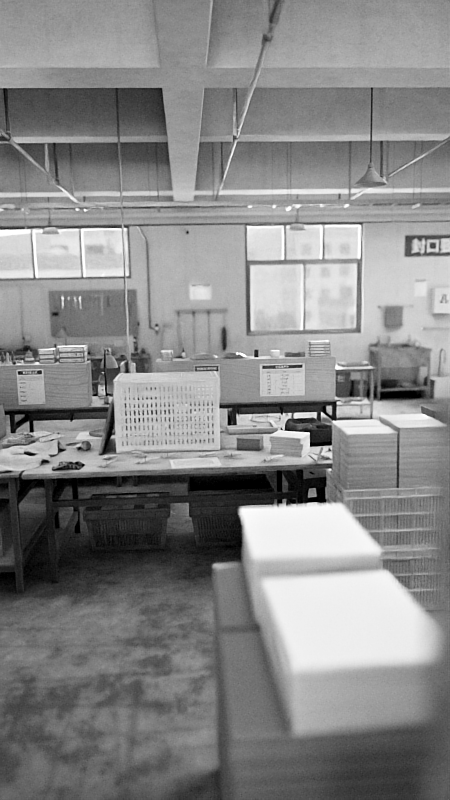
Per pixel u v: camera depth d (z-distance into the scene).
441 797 0.594
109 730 2.627
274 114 6.500
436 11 4.156
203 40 3.692
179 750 2.502
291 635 1.483
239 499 3.997
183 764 2.426
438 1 4.147
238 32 4.105
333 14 4.121
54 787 2.324
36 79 4.274
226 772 1.720
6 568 3.854
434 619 0.592
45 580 4.058
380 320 11.016
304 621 1.546
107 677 2.998
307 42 4.139
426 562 3.525
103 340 10.788
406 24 4.158
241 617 1.890
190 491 4.439
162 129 6.458
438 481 0.574
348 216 10.699
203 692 2.868
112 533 4.482
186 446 4.218
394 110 6.564
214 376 4.254
